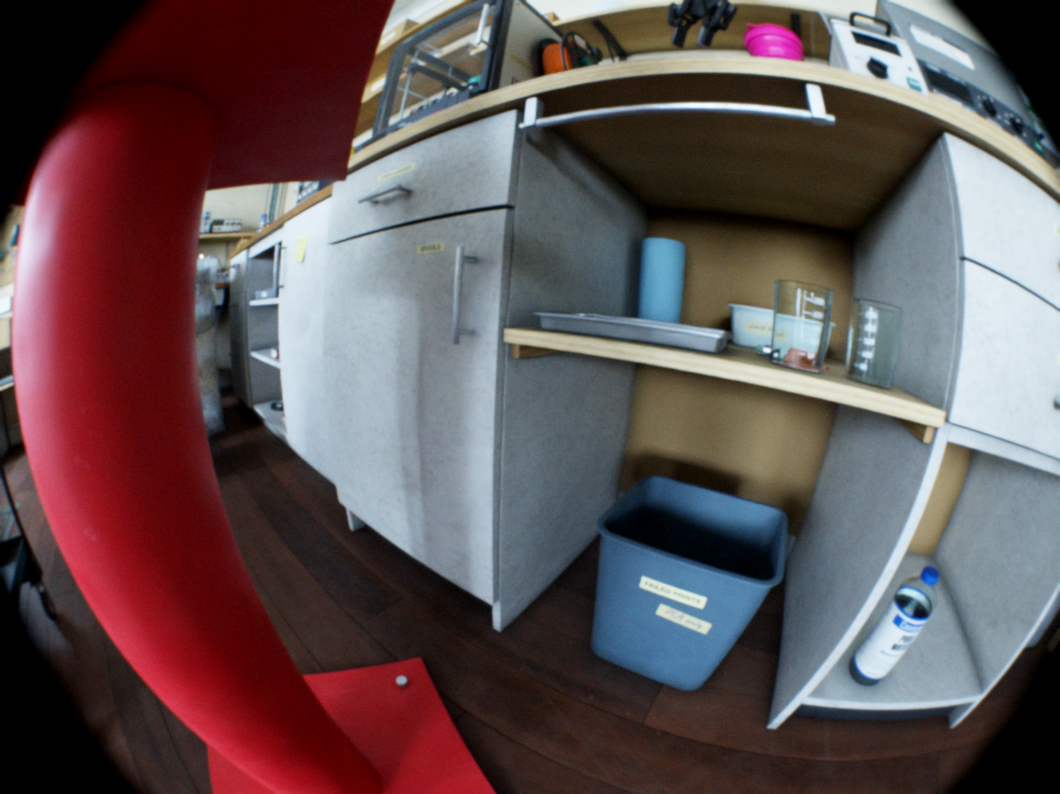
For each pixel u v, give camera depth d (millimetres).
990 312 152
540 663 561
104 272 60
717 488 909
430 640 584
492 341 483
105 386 71
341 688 415
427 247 518
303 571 685
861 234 534
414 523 663
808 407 749
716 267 814
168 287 104
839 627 325
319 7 55
